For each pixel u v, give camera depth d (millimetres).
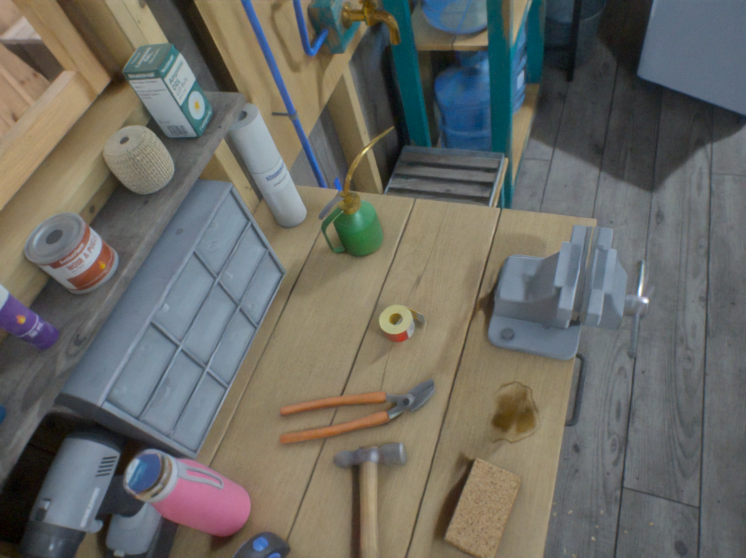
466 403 773
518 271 792
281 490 763
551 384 761
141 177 704
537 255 884
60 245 614
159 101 734
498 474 683
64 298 662
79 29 732
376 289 918
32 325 594
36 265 651
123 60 779
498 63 1541
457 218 965
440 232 956
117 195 751
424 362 823
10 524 787
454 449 741
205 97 788
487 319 840
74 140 744
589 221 899
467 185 1710
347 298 921
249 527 744
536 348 781
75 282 639
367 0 1146
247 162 907
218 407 813
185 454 755
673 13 1942
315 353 875
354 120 1491
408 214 996
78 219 635
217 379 800
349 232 909
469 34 1595
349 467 760
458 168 1760
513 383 774
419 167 1755
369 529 688
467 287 880
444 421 767
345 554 698
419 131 1868
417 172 1745
